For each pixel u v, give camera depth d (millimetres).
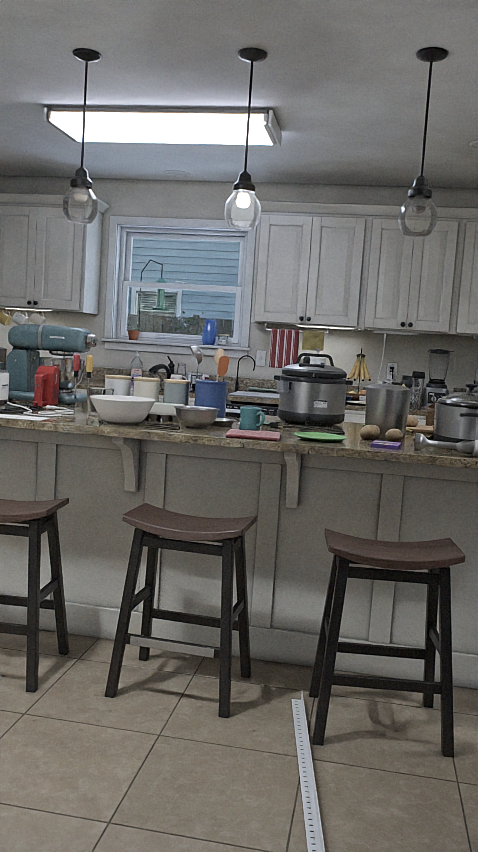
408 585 2892
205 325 5627
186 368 5694
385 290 5070
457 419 2696
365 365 5298
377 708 2653
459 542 2844
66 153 4988
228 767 2218
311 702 2665
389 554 2428
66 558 3132
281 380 3377
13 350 3574
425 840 1940
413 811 2061
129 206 5669
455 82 3270
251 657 3005
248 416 2875
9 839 1839
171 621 3052
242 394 5070
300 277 5162
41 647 2984
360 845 1903
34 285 5512
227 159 4866
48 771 2137
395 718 2588
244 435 2646
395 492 2859
